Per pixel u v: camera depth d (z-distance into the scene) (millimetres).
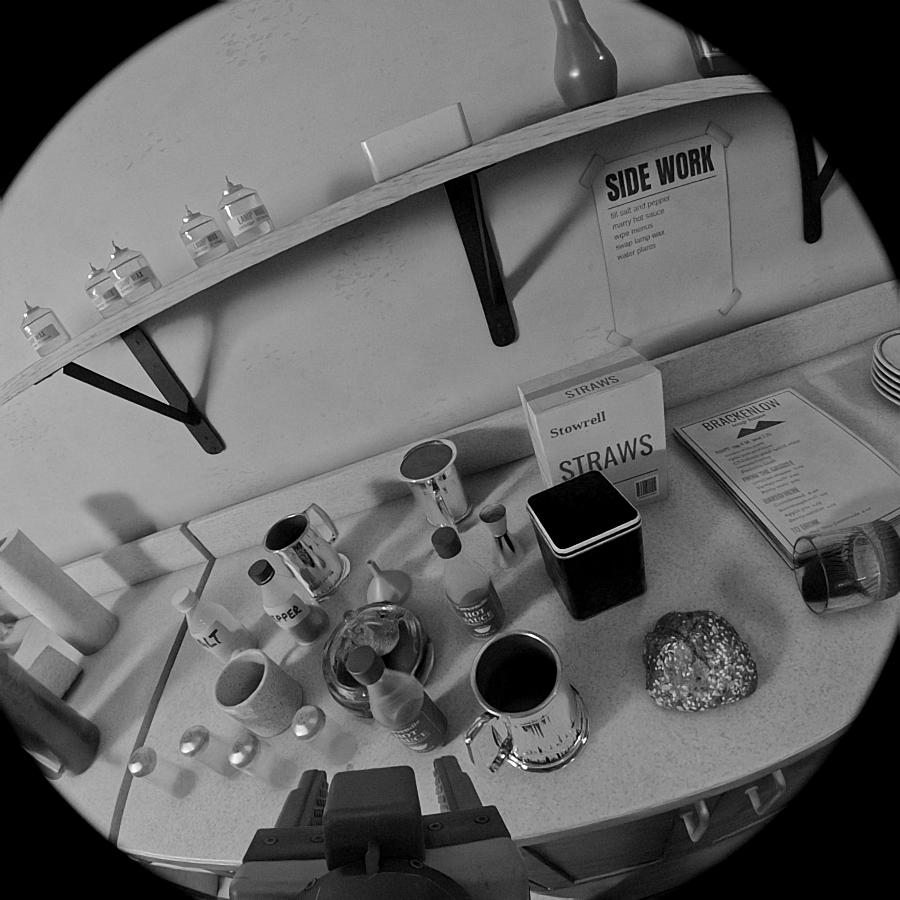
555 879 699
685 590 497
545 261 653
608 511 465
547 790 388
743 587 470
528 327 710
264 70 490
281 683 531
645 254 650
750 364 720
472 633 532
